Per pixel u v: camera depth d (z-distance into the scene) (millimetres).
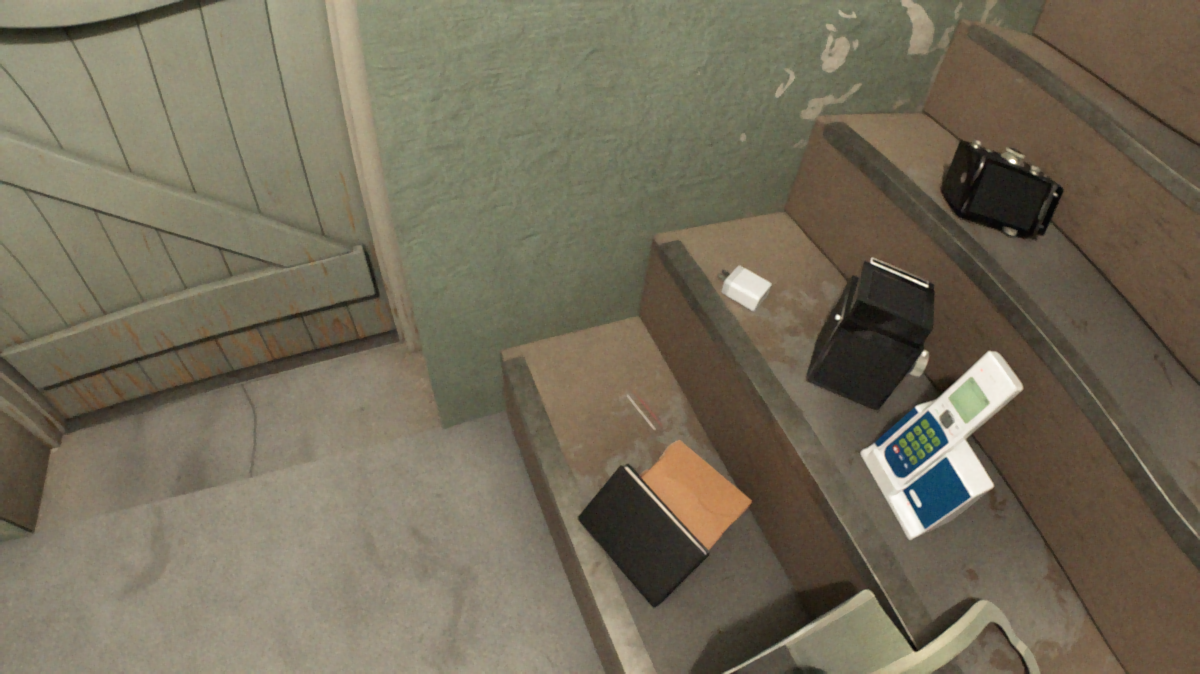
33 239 643
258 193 810
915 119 853
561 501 773
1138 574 452
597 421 863
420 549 888
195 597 768
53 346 765
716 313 770
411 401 1066
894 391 715
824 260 871
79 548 763
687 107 712
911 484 588
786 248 879
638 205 813
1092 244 649
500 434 1042
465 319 849
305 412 1023
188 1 546
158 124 644
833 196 820
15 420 780
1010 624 516
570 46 589
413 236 697
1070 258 658
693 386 865
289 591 809
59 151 577
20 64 497
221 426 978
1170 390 518
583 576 723
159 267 809
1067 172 657
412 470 976
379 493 941
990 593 541
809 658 627
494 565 886
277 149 772
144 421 955
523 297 865
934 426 559
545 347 944
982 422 520
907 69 793
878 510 602
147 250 775
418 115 579
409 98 560
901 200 699
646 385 915
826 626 576
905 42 747
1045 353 547
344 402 1048
